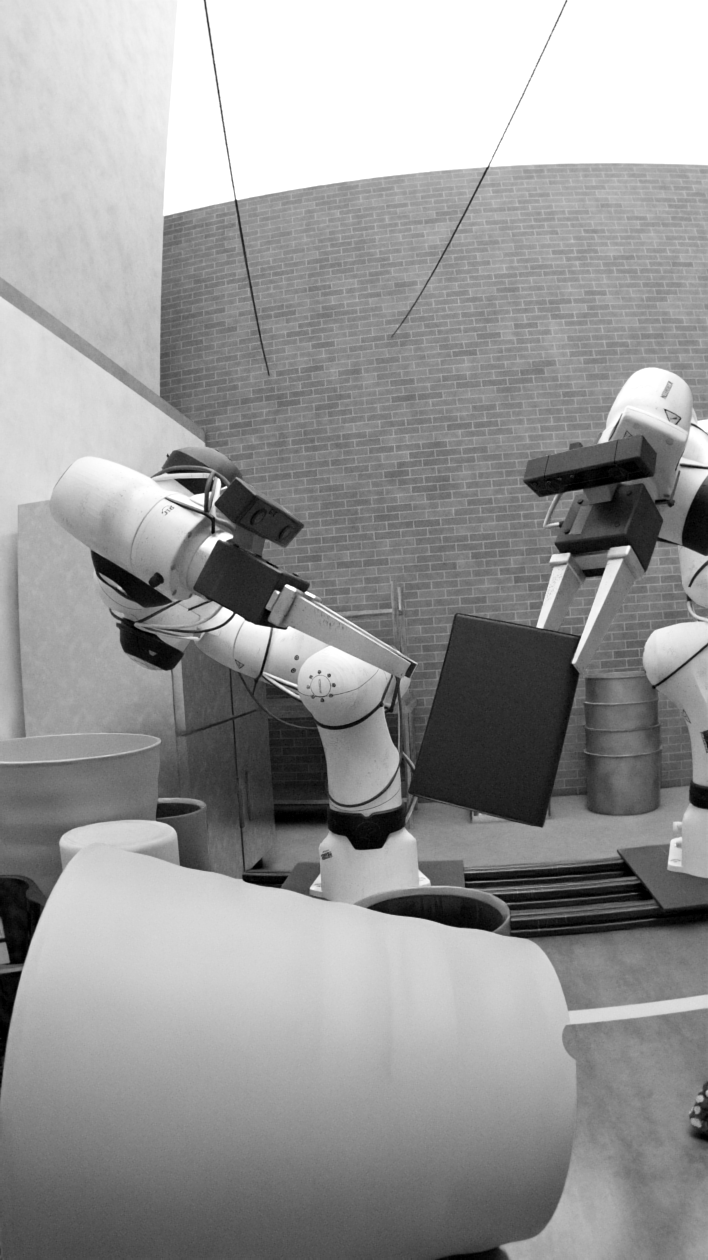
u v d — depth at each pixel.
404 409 5.262
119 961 0.329
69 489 0.636
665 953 0.783
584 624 4.980
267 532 0.624
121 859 0.417
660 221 4.914
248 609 0.580
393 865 1.011
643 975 0.736
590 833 3.942
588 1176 0.414
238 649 1.100
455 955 0.391
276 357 5.459
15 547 2.976
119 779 0.872
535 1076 0.326
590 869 1.095
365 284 5.346
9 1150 0.257
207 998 0.324
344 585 5.307
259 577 0.579
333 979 0.353
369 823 1.002
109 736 1.102
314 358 5.402
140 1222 0.262
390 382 5.287
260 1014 0.324
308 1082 0.304
